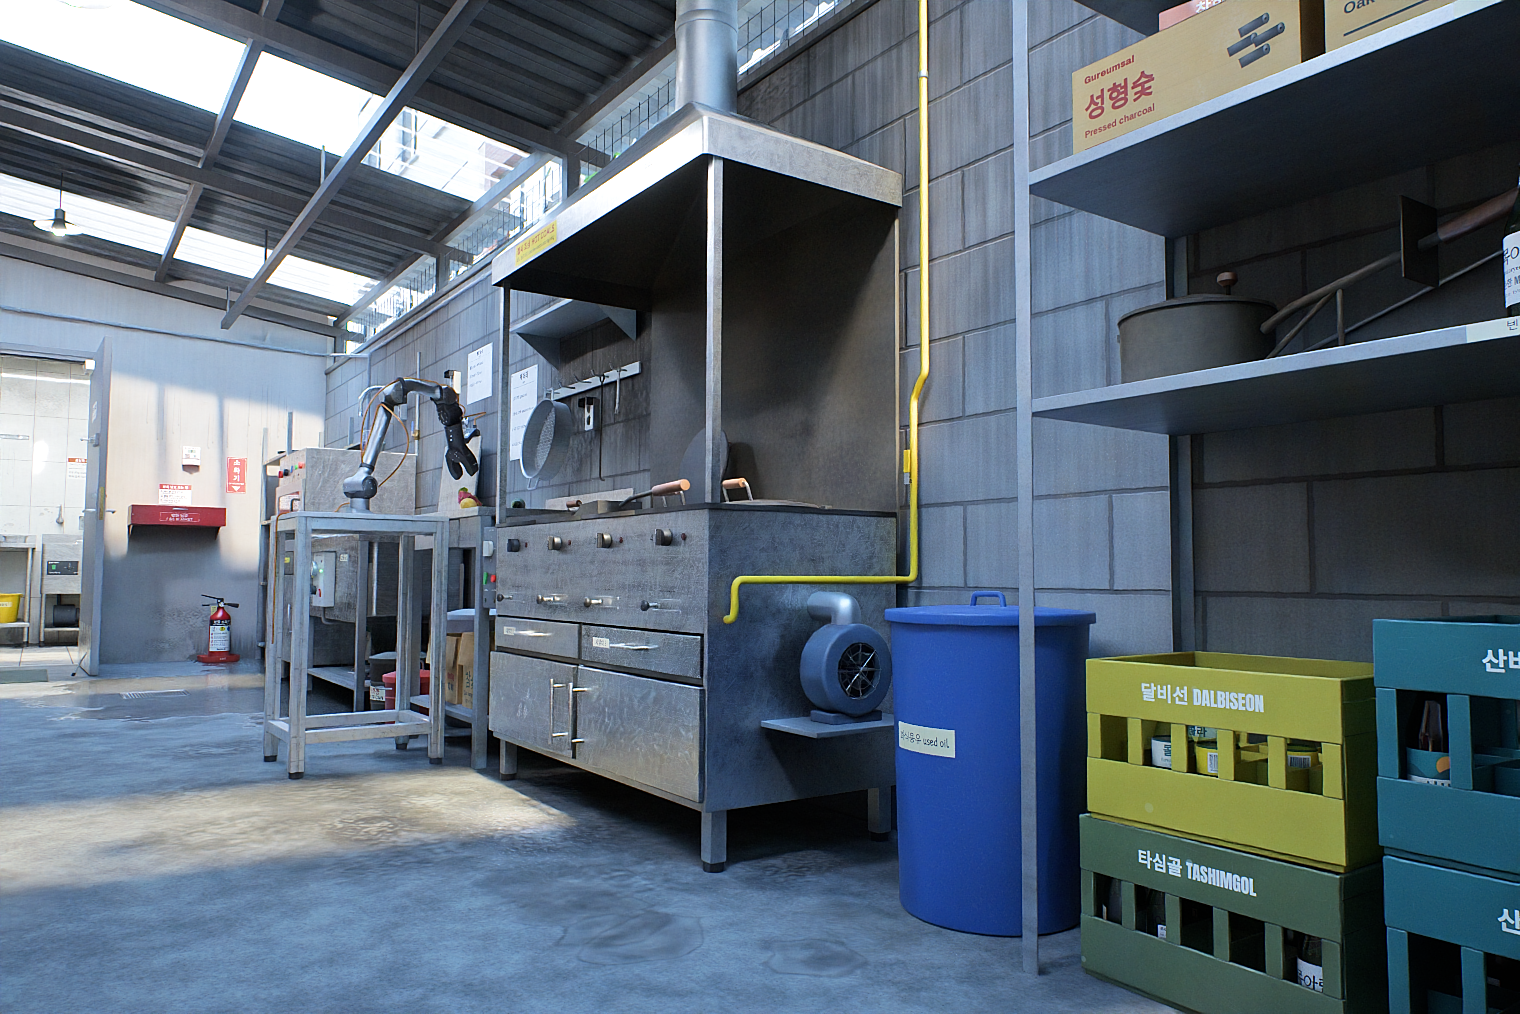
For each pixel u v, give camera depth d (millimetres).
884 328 2585
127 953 1717
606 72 4078
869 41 2771
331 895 2030
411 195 5493
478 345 5197
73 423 9319
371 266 6761
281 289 7424
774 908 1965
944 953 1735
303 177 5464
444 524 3473
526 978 1619
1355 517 1699
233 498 7592
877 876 2177
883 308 2591
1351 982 1329
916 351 2574
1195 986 1485
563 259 3367
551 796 2942
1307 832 1373
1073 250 2190
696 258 3358
